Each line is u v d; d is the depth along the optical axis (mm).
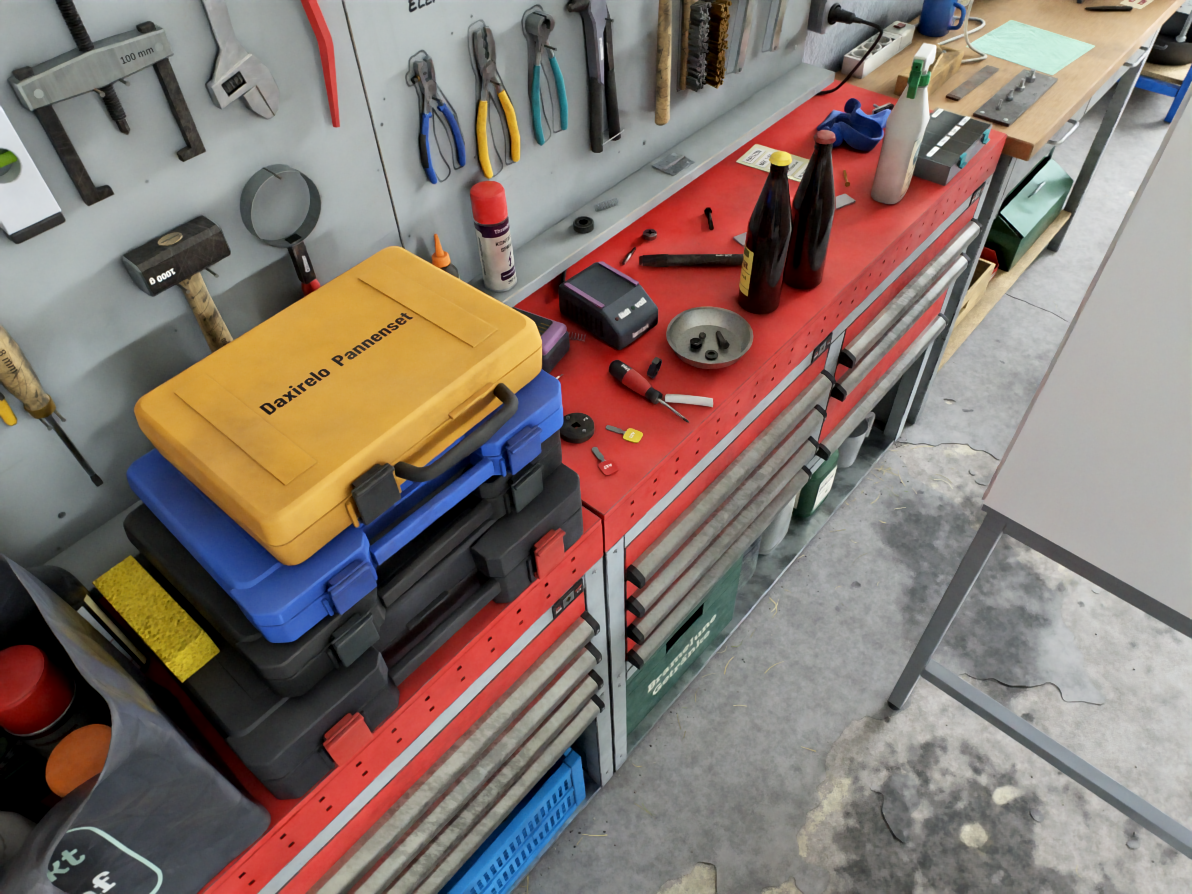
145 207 857
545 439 940
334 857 970
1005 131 1733
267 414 803
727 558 1560
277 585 763
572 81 1252
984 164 1664
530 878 1641
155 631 832
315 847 923
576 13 1190
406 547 902
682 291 1384
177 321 948
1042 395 1108
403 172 1092
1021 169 1892
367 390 821
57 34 724
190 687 835
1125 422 1047
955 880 1612
